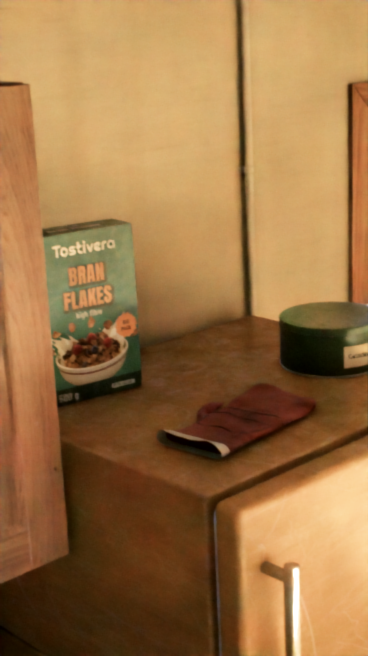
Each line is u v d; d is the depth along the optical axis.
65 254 1.775
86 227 1.813
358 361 1.937
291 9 2.320
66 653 1.836
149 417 1.773
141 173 2.108
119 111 2.043
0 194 1.506
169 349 2.127
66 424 1.753
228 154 2.264
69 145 1.976
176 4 2.094
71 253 1.782
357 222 2.586
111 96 2.023
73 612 1.790
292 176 2.417
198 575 1.531
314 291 2.542
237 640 1.502
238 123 2.269
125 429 1.725
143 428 1.727
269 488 1.508
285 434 1.687
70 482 1.708
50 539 1.681
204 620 1.544
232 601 1.490
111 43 2.002
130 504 1.608
